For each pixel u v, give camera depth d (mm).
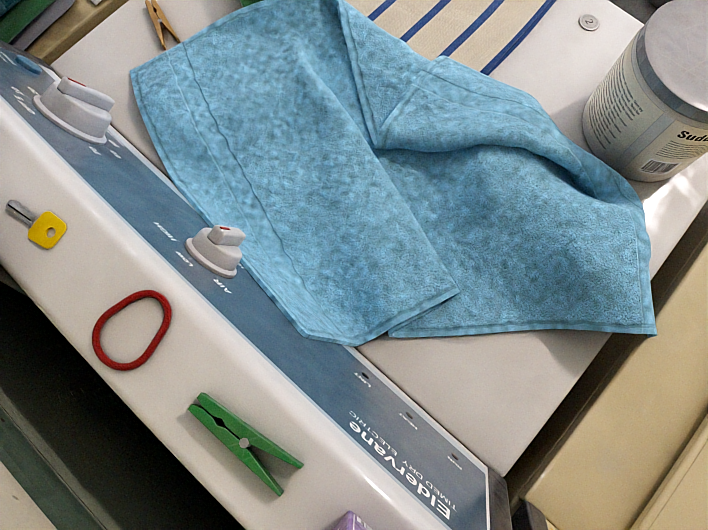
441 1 592
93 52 582
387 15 586
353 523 257
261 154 538
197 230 446
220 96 544
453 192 507
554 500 446
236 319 344
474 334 488
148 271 325
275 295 430
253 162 535
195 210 493
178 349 310
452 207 506
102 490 369
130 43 585
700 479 431
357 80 549
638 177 521
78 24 613
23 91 431
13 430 326
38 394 415
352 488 288
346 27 548
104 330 314
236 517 286
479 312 489
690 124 424
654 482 449
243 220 516
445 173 516
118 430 486
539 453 497
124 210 368
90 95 442
